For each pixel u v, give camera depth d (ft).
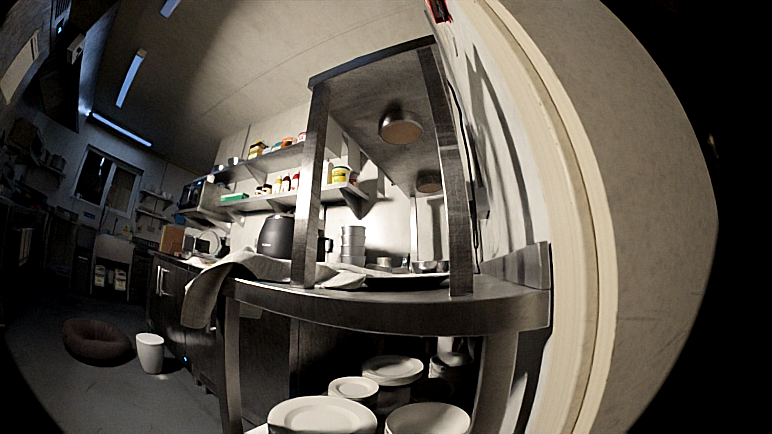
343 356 3.025
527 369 0.569
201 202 6.107
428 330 0.638
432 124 1.963
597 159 0.278
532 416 0.334
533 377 0.476
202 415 2.096
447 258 3.642
